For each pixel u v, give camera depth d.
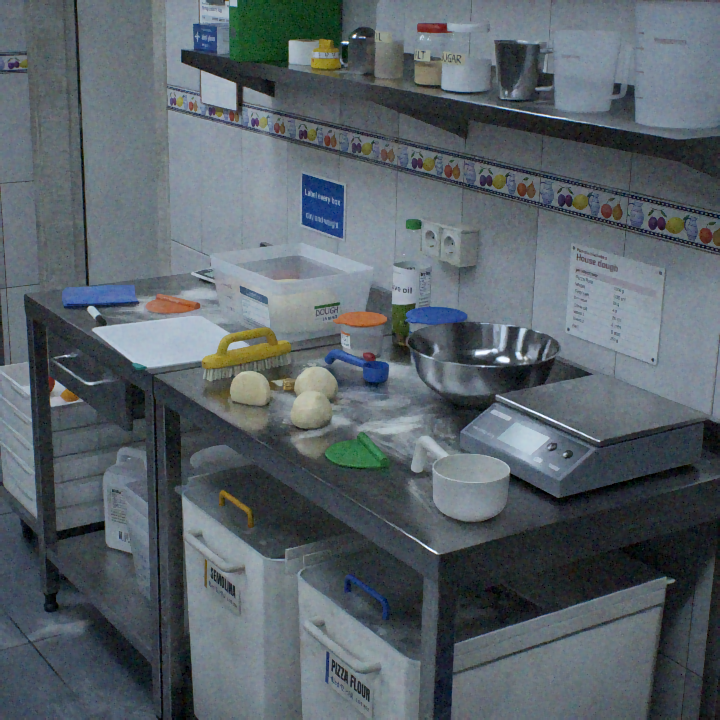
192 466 3.636
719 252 2.441
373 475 2.347
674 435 2.362
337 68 3.092
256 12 3.200
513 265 2.929
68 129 5.208
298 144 3.606
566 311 2.808
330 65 3.077
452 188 3.070
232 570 2.628
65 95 5.167
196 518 2.798
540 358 2.765
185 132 4.150
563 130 2.349
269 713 2.675
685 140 2.139
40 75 5.094
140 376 2.905
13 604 3.735
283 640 2.618
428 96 2.657
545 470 2.270
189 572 2.877
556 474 2.251
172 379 2.823
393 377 2.864
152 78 5.291
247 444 2.531
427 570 2.085
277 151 3.700
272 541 3.026
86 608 3.720
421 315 2.941
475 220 3.016
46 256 5.305
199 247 4.186
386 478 2.335
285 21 3.248
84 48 5.121
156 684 3.093
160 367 2.893
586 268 2.732
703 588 2.598
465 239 2.997
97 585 3.415
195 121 4.083
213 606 2.803
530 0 2.760
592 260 2.714
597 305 2.721
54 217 5.269
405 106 2.726
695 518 2.376
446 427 2.582
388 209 3.296
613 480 2.306
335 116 3.432
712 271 2.461
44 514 3.601
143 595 3.368
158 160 4.309
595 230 2.700
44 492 3.584
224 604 2.755
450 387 2.610
